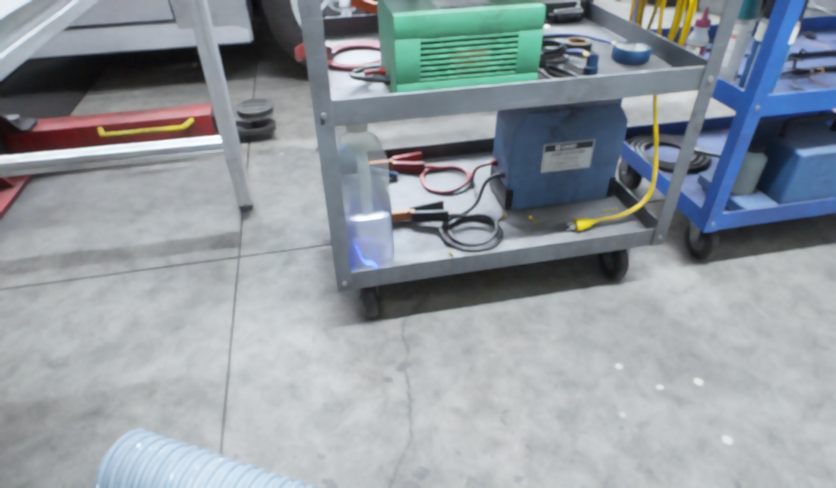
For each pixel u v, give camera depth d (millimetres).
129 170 1713
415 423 953
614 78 898
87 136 1712
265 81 2340
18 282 1279
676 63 1026
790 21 922
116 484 773
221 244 1387
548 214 1247
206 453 813
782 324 1133
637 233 1123
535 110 1125
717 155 1399
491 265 1091
